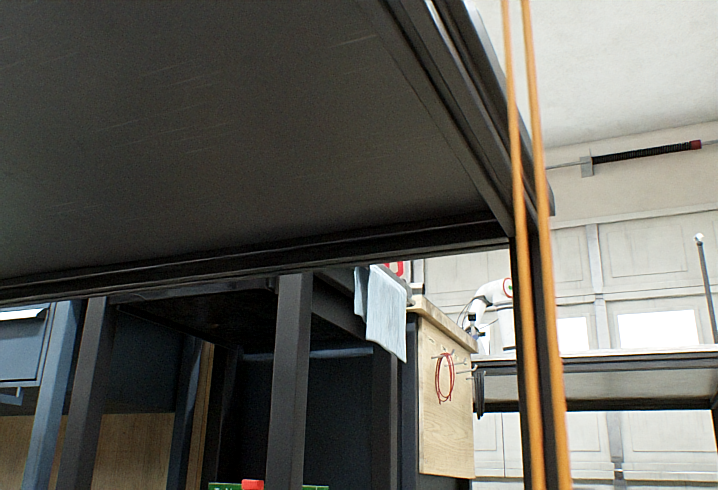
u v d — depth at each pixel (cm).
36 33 47.4
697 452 375.7
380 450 156.3
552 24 353.0
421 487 181.4
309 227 80.9
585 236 443.9
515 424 421.2
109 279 95.8
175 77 52.0
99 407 138.5
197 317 153.4
